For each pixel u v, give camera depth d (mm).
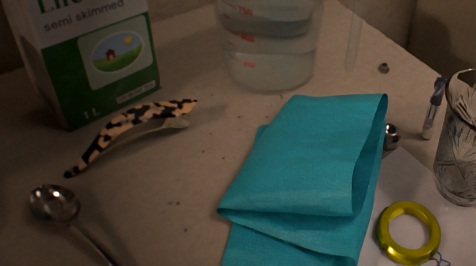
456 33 939
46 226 346
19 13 345
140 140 418
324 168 365
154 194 382
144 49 429
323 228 370
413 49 1036
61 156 391
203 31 545
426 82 556
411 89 541
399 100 523
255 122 459
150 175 394
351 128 407
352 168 359
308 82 516
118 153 404
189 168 407
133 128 401
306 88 509
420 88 546
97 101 414
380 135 433
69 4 356
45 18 347
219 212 373
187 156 415
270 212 381
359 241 361
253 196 366
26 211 351
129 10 399
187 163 410
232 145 434
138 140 418
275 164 377
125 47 412
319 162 370
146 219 366
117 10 390
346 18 622
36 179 372
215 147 428
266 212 380
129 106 444
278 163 378
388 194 426
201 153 421
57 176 377
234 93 482
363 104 430
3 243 331
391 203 420
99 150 380
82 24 372
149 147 415
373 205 414
